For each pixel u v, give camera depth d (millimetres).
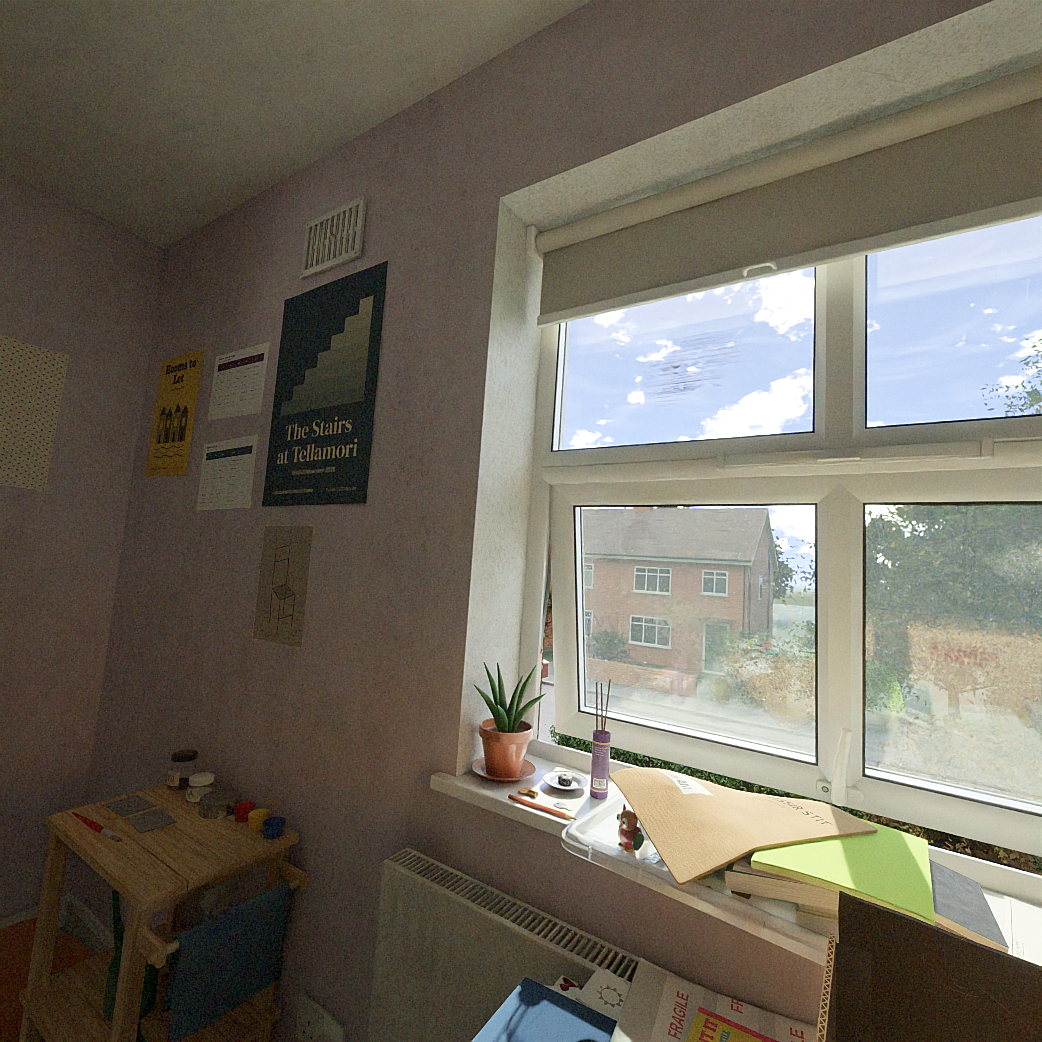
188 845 1102
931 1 722
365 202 1354
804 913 631
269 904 1053
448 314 1150
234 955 996
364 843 1097
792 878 602
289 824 1230
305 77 1251
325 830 1164
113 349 1879
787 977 677
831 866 611
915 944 402
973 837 836
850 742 880
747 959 703
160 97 1334
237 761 1369
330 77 1246
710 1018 646
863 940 419
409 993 887
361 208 1349
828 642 930
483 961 821
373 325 1278
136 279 1938
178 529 1689
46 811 1727
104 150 1528
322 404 1346
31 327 1694
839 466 889
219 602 1507
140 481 1882
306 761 1225
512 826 916
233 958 994
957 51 750
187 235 1917
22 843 1678
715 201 1006
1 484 1635
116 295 1886
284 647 1320
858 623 912
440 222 1199
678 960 748
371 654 1152
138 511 1861
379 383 1246
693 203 1014
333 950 1108
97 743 1816
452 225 1177
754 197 966
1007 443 772
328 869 1144
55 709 1746
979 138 794
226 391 1627
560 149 1038
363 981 1054
